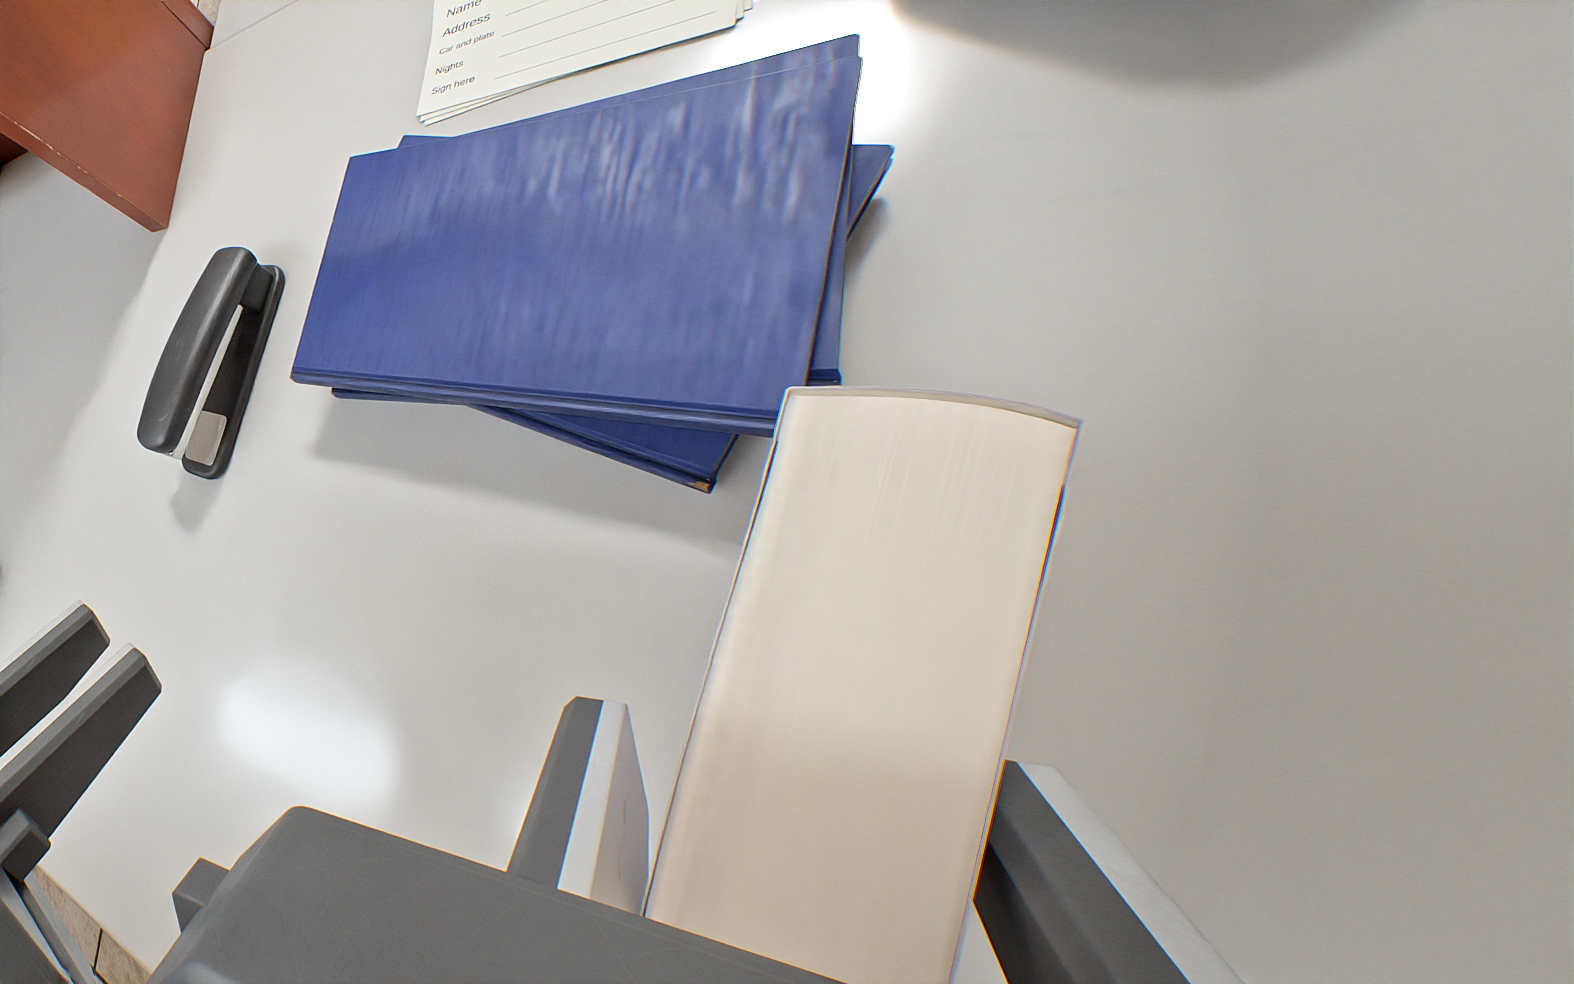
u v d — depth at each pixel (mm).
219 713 350
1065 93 198
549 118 280
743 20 266
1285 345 160
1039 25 206
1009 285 195
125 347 508
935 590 73
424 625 287
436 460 304
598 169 249
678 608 227
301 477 356
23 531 536
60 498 512
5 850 156
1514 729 130
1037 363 187
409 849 64
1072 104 196
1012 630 69
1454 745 134
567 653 247
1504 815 129
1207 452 163
